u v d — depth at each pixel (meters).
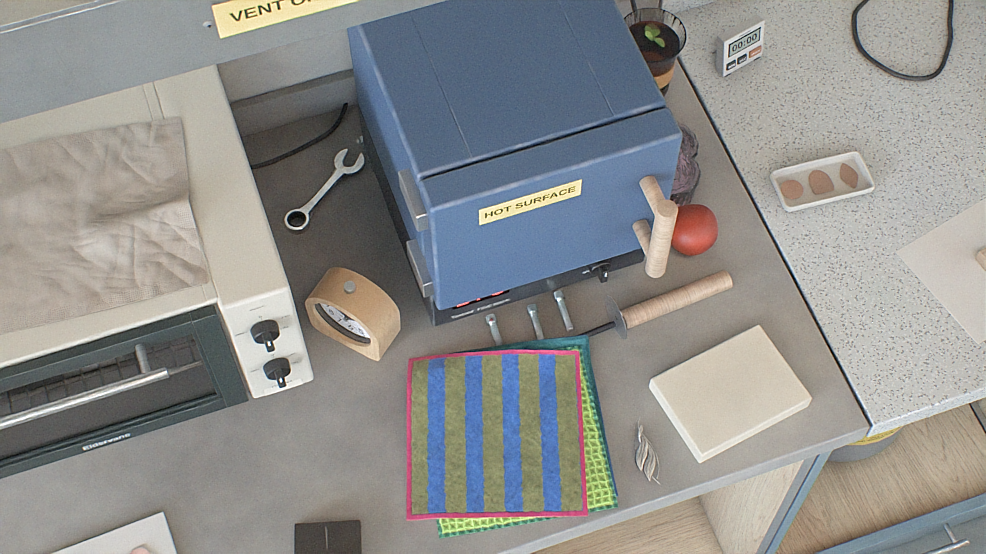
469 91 1.479
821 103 1.870
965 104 1.868
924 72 1.893
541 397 1.660
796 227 1.780
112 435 1.606
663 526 2.405
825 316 1.719
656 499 1.610
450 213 1.426
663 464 1.629
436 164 1.436
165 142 1.551
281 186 1.814
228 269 1.476
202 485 1.621
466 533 1.588
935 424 2.460
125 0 0.929
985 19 1.935
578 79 1.486
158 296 1.462
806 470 1.896
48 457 1.599
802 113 1.863
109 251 1.481
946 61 1.896
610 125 1.458
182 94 1.584
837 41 1.919
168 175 1.531
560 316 1.722
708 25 1.934
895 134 1.846
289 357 1.595
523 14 1.527
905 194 1.802
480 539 1.588
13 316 1.450
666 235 1.492
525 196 1.447
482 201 1.428
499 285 1.597
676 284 1.742
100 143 1.551
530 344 1.683
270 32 1.004
